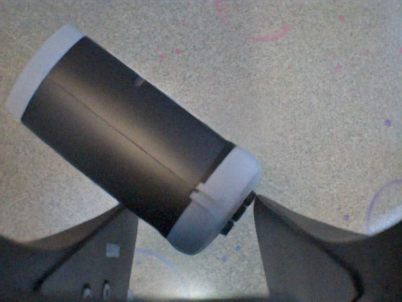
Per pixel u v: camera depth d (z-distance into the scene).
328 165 0.265
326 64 0.266
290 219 0.102
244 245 0.259
